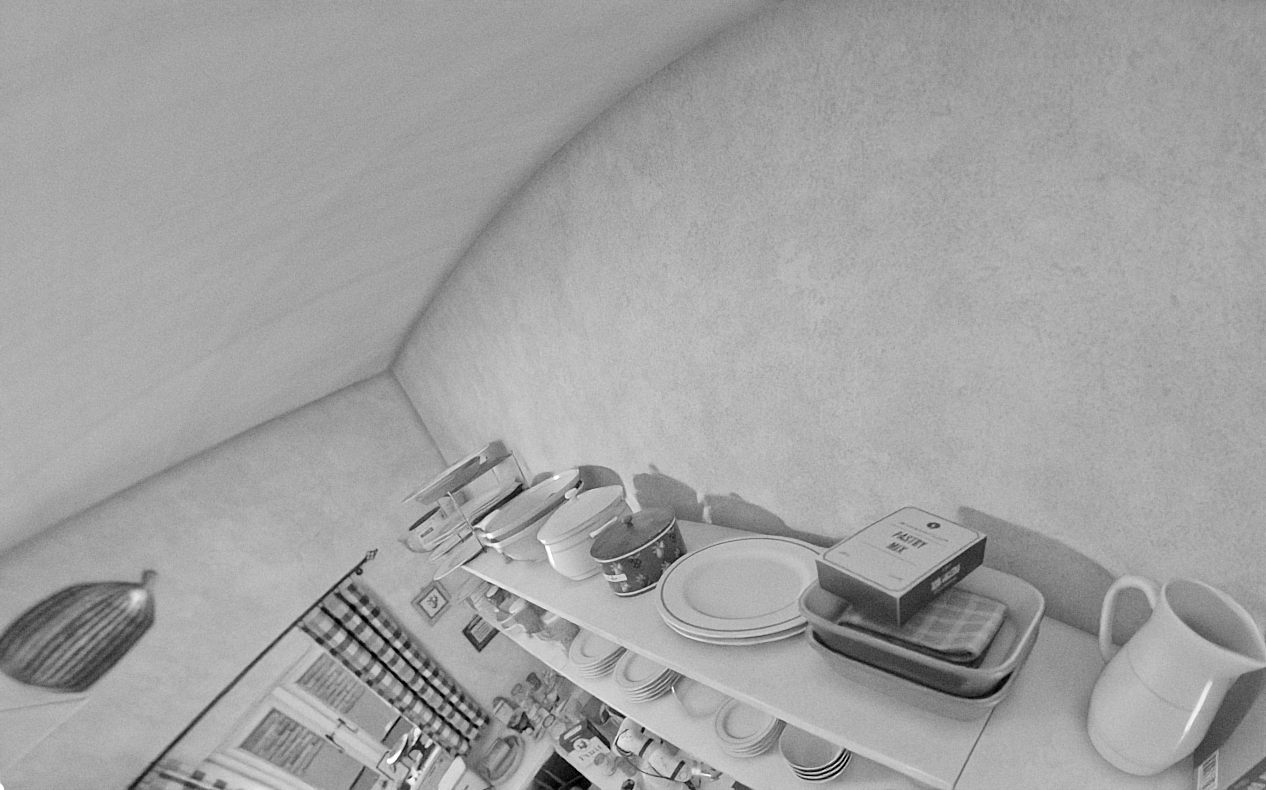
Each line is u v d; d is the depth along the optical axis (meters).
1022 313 0.279
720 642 0.492
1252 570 0.430
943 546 0.445
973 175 0.145
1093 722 0.485
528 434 0.507
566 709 1.576
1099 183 0.133
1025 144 0.110
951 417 0.411
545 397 0.411
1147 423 0.343
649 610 0.543
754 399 0.432
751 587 0.559
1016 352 0.321
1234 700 0.452
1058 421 0.378
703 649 0.513
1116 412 0.346
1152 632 0.372
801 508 0.600
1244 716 0.417
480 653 1.290
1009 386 0.358
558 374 0.363
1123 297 0.234
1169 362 0.277
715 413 0.460
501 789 1.439
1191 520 0.416
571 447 0.546
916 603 0.430
